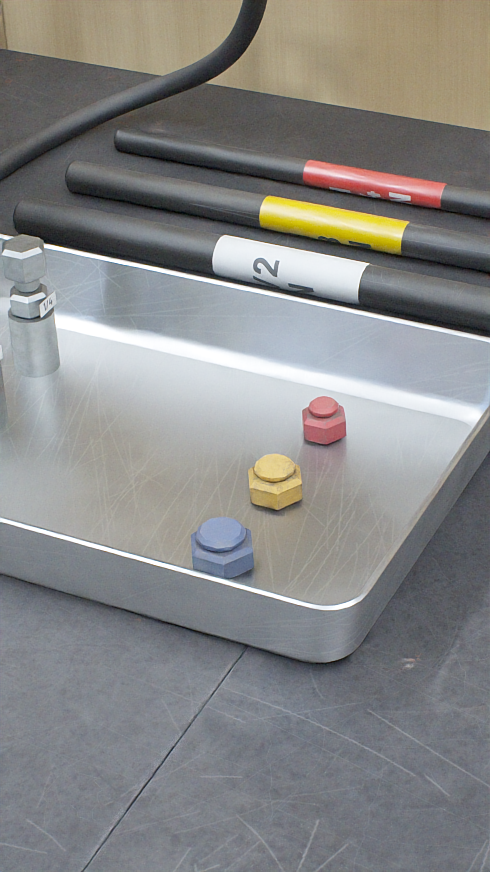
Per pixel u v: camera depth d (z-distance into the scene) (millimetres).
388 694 754
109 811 711
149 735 742
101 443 893
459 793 709
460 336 886
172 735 741
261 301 926
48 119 1178
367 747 731
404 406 905
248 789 716
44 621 799
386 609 795
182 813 708
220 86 1204
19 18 1251
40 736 744
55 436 899
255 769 724
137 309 959
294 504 848
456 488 830
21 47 1262
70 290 973
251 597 749
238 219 1052
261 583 806
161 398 920
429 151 1120
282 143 1137
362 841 693
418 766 722
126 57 1229
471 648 773
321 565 813
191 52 1205
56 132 1139
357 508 844
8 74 1233
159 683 765
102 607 804
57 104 1194
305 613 741
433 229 1009
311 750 731
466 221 1052
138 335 961
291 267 986
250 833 698
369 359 911
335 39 1155
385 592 775
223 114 1172
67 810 712
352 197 1080
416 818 700
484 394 891
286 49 1174
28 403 922
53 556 791
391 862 684
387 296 967
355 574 807
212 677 766
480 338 883
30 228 1049
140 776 724
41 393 928
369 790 713
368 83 1161
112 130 1162
